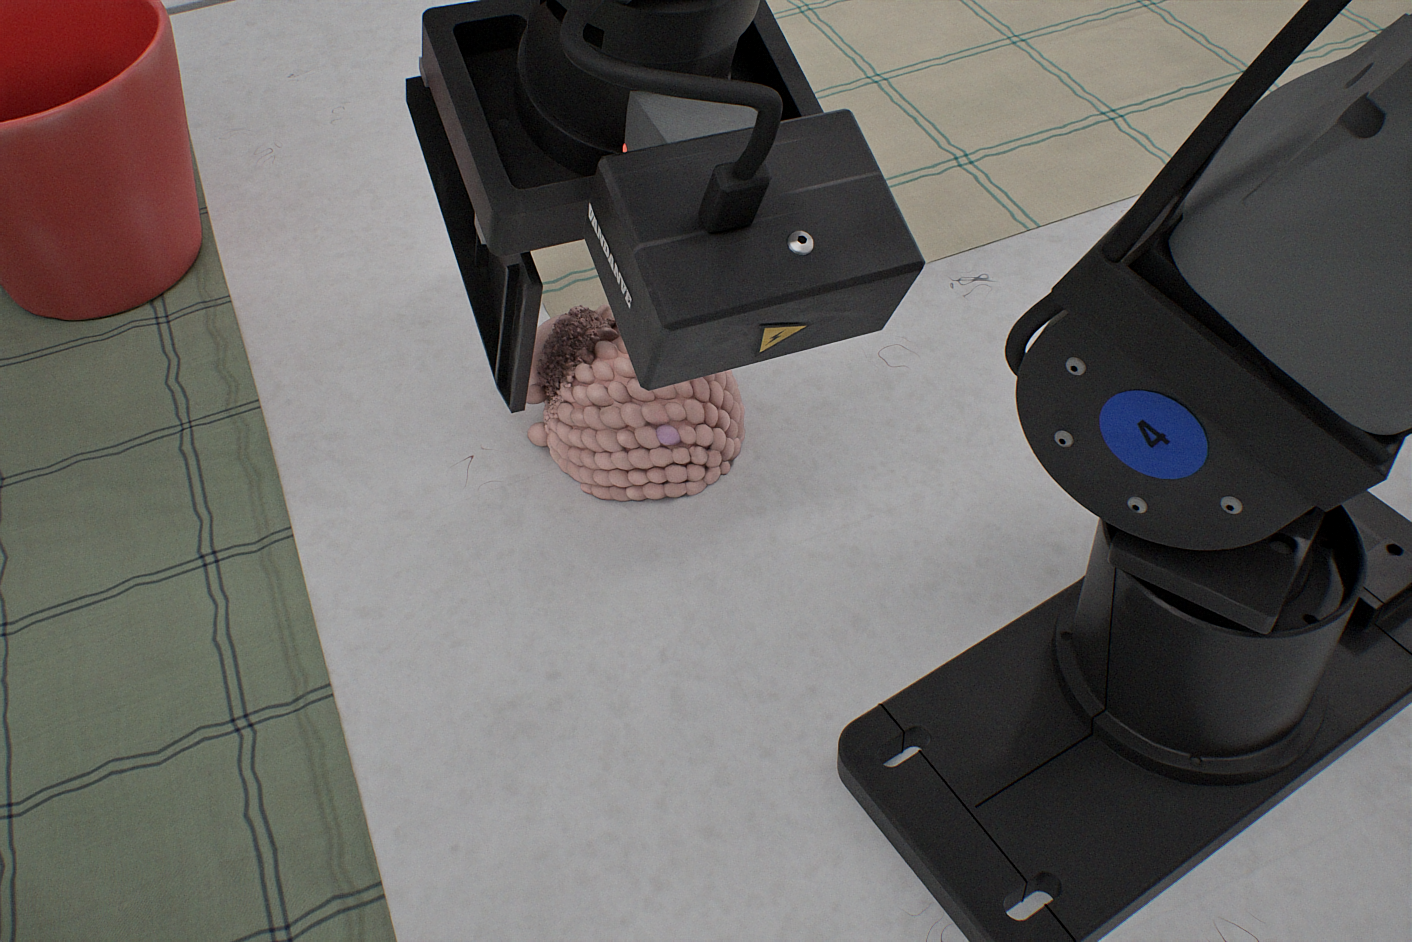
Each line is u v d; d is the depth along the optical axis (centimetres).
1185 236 25.0
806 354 47.5
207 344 49.7
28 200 45.7
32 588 41.6
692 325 28.5
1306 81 26.1
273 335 50.0
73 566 42.1
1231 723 32.3
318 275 52.5
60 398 48.0
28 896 34.1
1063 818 33.0
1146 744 33.7
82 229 47.4
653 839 34.3
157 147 48.1
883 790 33.8
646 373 30.3
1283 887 32.5
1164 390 27.3
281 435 46.0
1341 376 24.3
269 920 33.3
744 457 44.0
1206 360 25.7
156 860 34.6
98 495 44.3
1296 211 23.3
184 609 40.6
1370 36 60.8
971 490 42.4
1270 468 26.5
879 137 57.1
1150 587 31.9
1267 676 31.0
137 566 42.0
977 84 59.8
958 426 44.4
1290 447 25.9
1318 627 30.1
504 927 32.9
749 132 31.0
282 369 48.5
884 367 46.7
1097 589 33.2
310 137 60.0
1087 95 58.6
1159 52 60.9
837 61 61.9
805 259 29.7
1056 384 29.0
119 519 43.5
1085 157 55.2
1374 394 24.1
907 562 40.4
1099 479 29.9
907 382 46.1
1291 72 59.0
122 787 36.2
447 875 33.9
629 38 31.5
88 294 49.8
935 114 58.2
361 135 59.8
